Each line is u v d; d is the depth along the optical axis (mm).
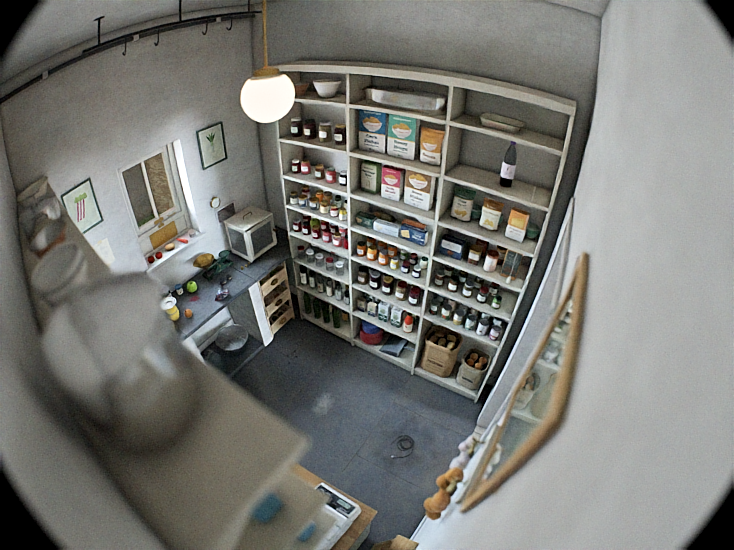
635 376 223
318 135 2624
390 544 1382
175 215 2742
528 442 449
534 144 1635
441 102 1877
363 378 3242
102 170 1844
